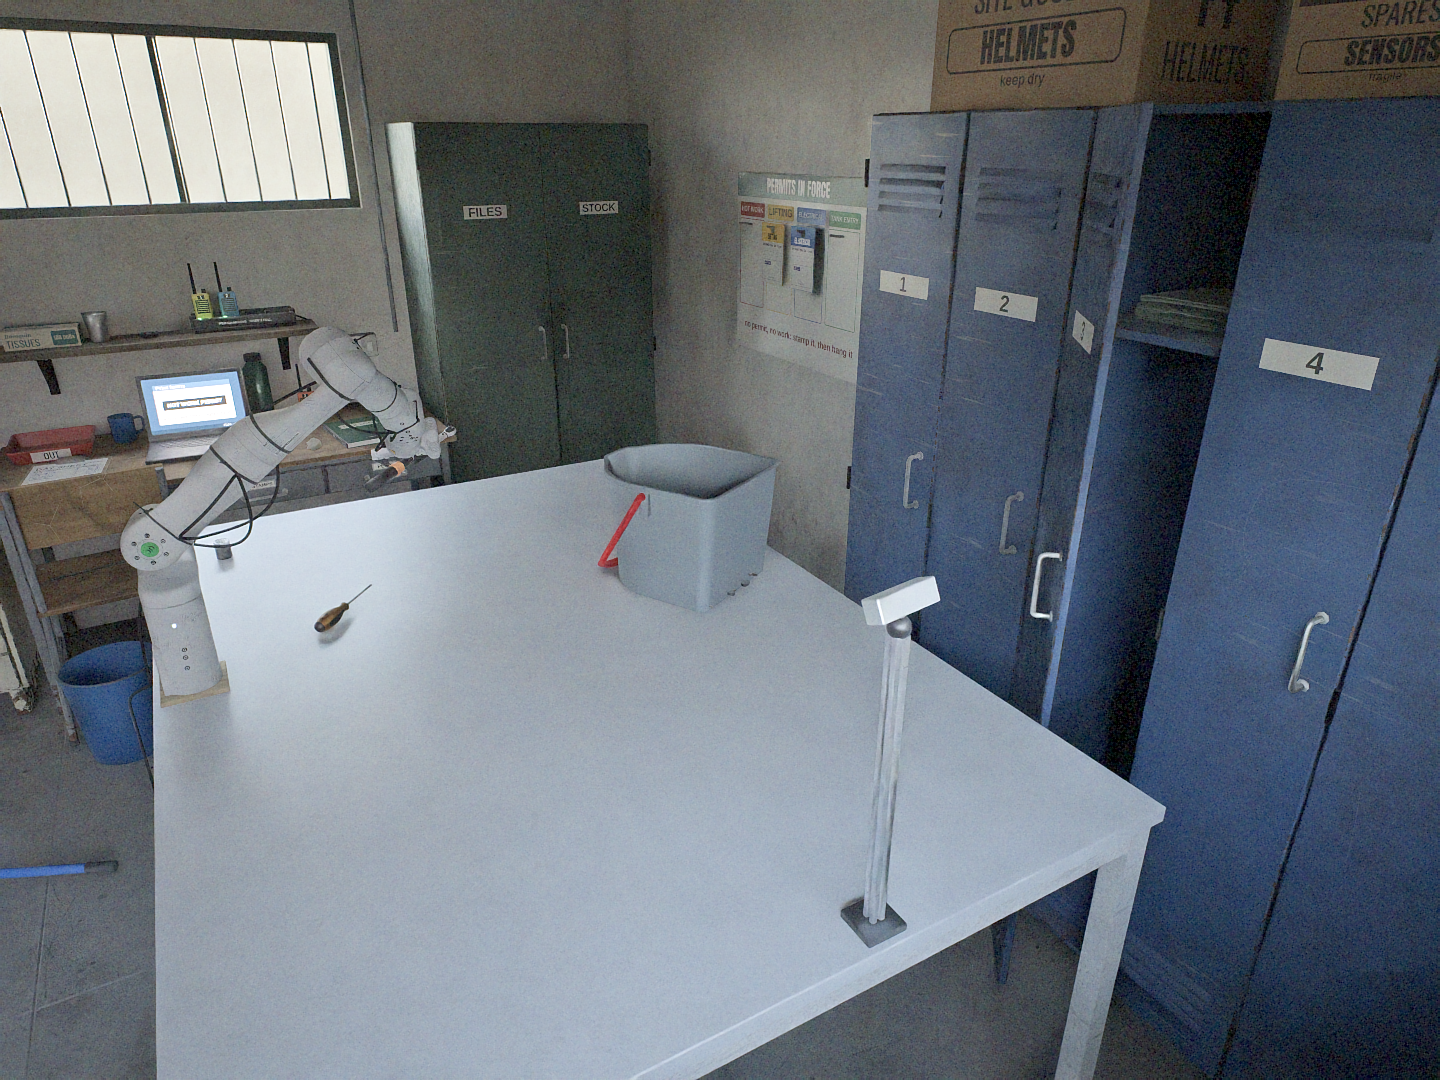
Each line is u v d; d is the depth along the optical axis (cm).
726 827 132.3
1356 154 124.1
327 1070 97.9
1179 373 192.0
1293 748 148.3
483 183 333.8
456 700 162.2
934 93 193.4
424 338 363.0
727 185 341.4
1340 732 141.3
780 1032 109.2
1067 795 138.7
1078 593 200.6
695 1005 105.2
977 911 119.9
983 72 181.4
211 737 152.2
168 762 146.1
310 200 350.3
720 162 342.4
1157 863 176.4
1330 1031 152.5
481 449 367.6
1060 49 165.7
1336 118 125.3
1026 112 168.2
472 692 164.5
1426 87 126.5
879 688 165.6
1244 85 168.6
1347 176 125.5
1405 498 127.2
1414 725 132.0
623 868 124.9
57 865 238.0
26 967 212.0
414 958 111.2
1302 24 136.7
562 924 116.0
